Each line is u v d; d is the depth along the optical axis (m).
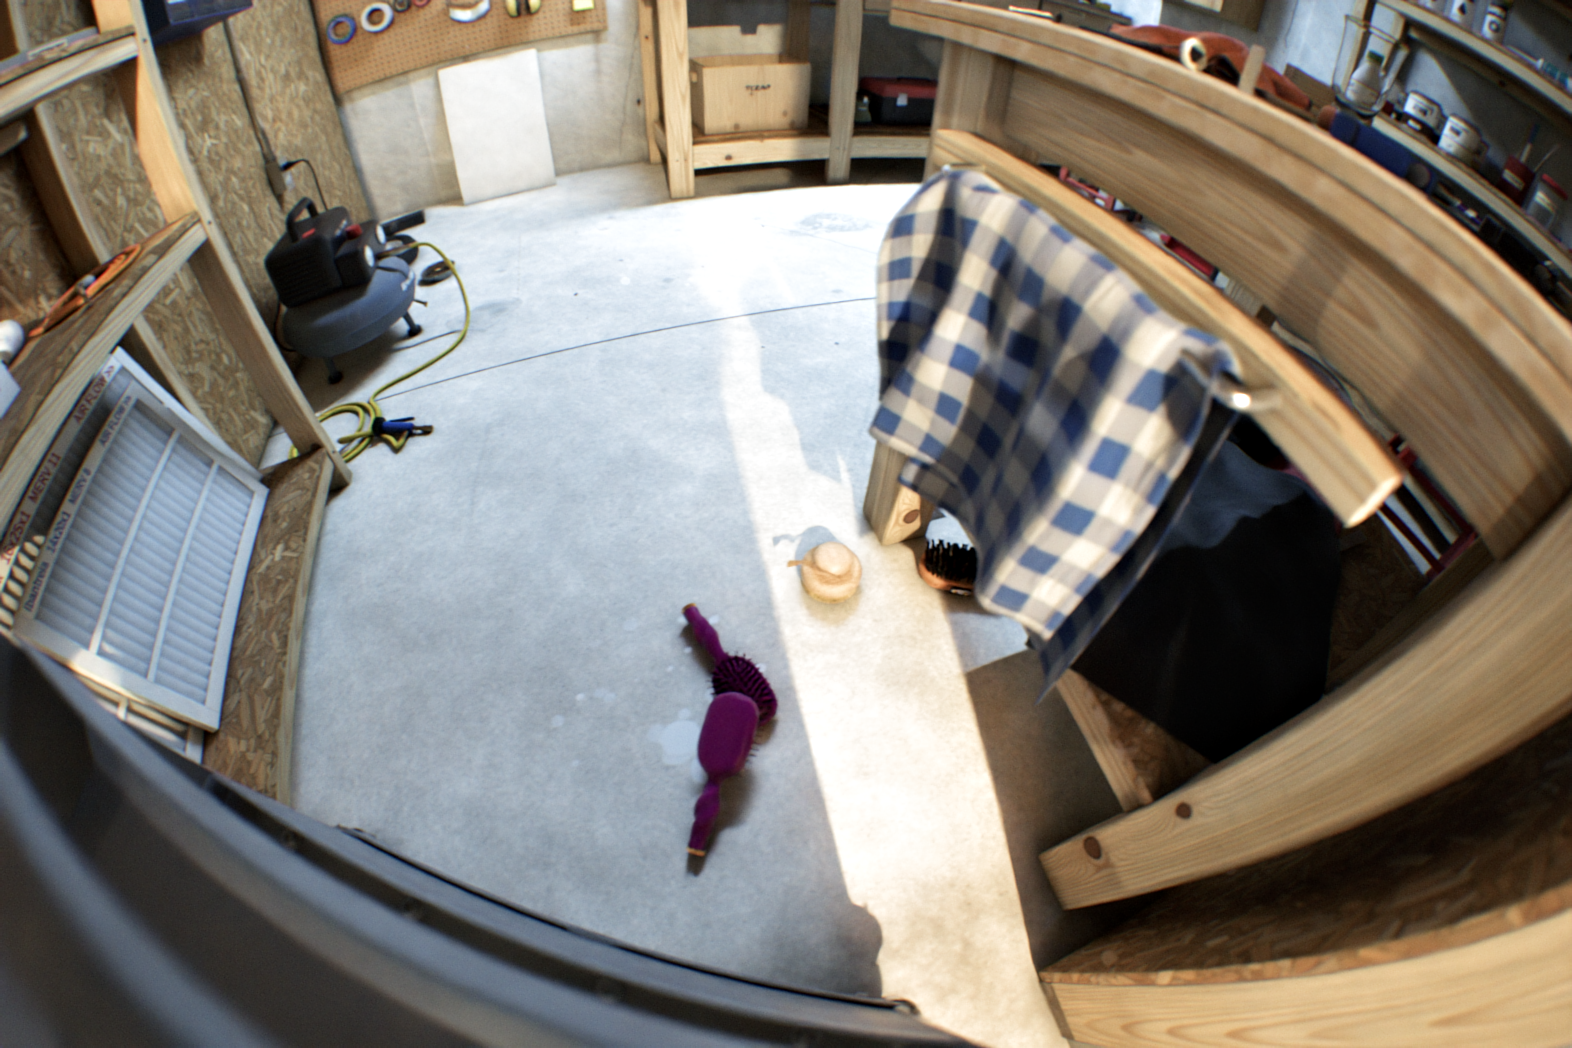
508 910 0.509
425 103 1.736
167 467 0.685
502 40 1.643
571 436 1.173
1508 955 0.097
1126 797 0.547
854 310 1.481
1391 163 0.198
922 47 2.134
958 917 0.664
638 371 1.304
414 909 0.348
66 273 0.468
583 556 0.994
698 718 0.829
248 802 0.383
